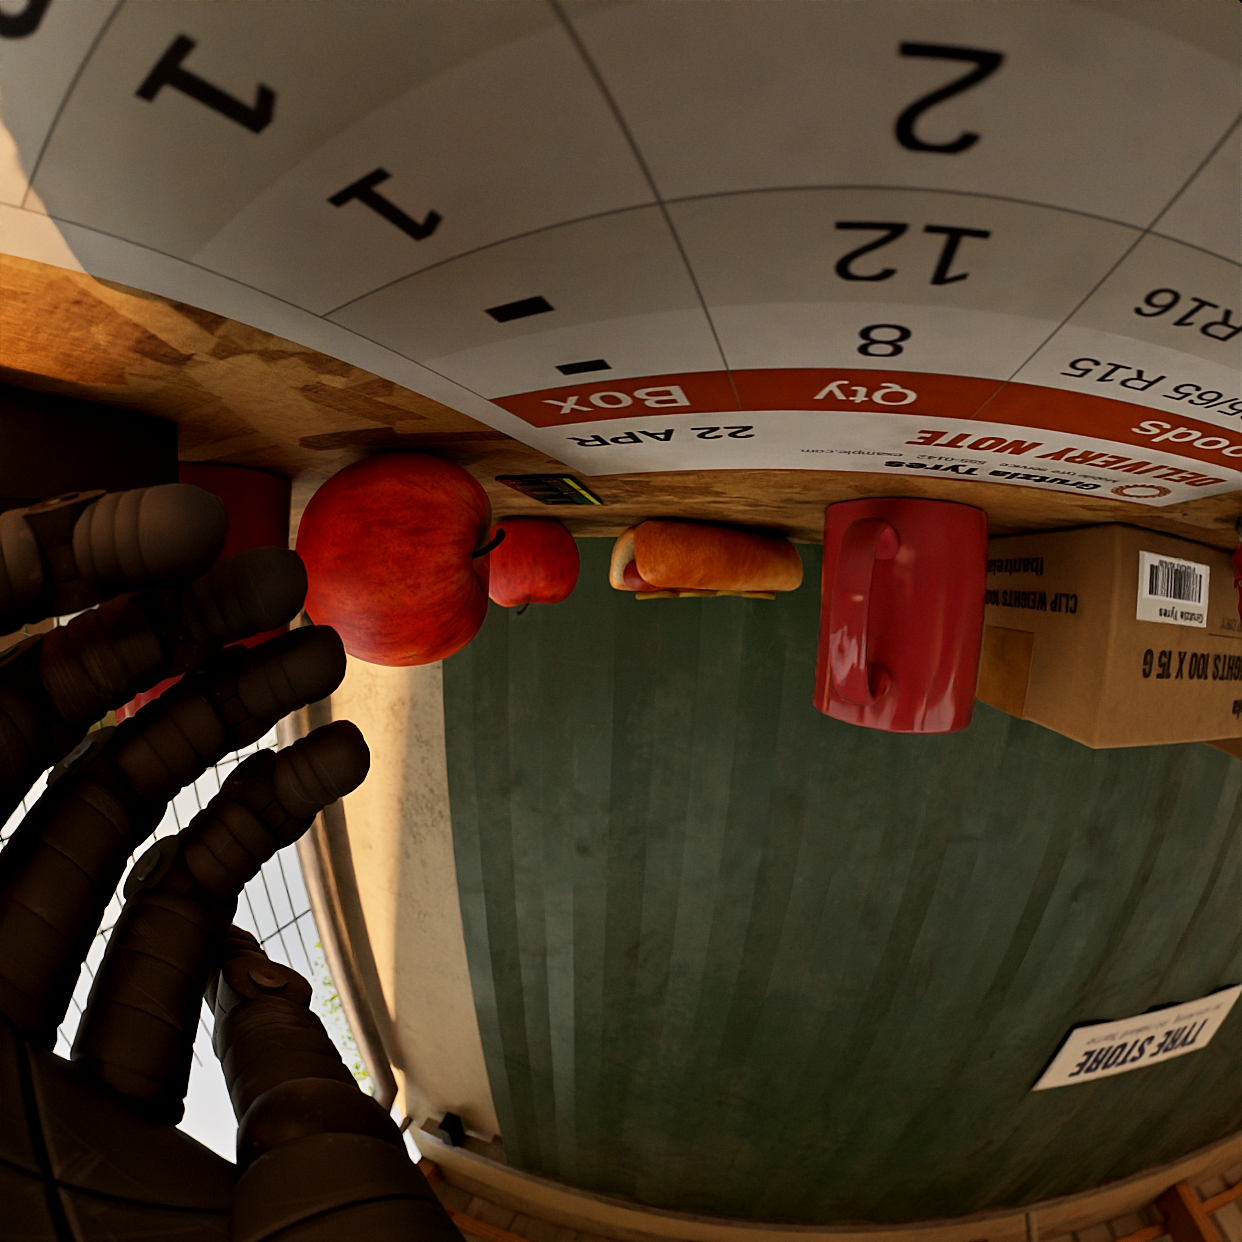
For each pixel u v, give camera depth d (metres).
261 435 0.108
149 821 0.054
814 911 0.566
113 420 0.068
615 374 0.083
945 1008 0.510
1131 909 0.416
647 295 0.055
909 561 0.173
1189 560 0.128
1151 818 0.401
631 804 0.615
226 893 0.061
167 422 0.084
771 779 0.555
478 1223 0.938
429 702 0.787
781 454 0.131
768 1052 0.606
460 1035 0.897
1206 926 0.361
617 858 0.626
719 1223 0.691
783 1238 0.745
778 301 0.054
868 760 0.527
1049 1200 0.429
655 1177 0.706
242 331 0.055
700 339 0.067
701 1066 0.629
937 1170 0.518
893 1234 0.644
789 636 0.533
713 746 0.576
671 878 0.617
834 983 0.556
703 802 0.589
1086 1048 0.426
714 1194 0.684
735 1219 0.682
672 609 0.579
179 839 0.059
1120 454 0.073
